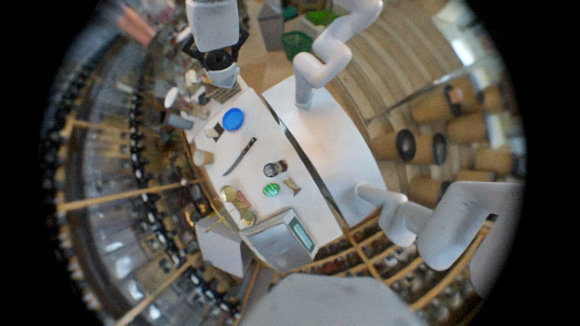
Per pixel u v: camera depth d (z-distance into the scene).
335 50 0.201
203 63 0.154
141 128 0.701
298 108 0.581
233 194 0.509
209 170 0.594
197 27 0.069
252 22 1.353
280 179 0.536
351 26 0.142
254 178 0.554
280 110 0.595
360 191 0.500
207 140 0.591
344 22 0.139
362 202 0.545
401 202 0.242
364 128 1.089
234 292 0.876
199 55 0.126
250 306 0.692
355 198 0.551
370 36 0.611
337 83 1.109
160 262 0.360
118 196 0.306
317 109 0.566
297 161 0.522
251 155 0.552
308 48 1.046
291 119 0.588
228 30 0.104
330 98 0.552
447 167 0.462
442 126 0.430
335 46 0.194
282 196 0.537
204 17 0.059
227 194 0.513
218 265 0.607
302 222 0.528
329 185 0.572
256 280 1.139
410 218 0.154
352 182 0.553
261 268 1.394
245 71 1.394
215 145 0.582
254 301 0.765
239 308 0.489
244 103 0.550
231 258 0.578
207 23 0.071
